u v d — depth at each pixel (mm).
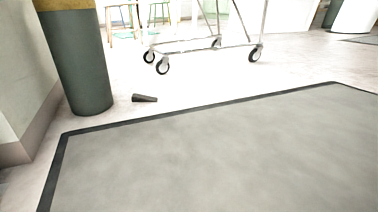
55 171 467
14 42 520
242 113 649
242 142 517
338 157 449
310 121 584
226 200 369
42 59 711
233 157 469
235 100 738
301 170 422
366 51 1246
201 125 600
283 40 1724
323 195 366
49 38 554
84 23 546
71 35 540
